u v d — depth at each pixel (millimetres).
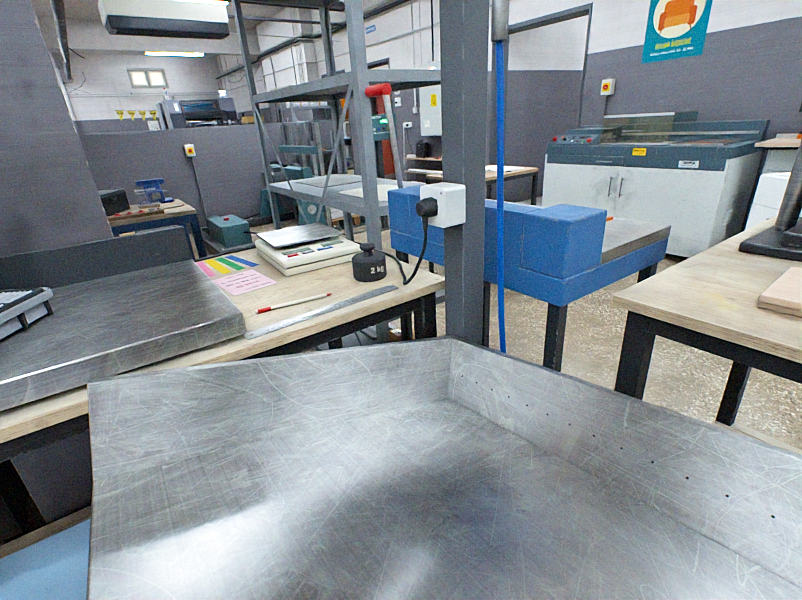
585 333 2437
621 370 808
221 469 577
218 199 5526
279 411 670
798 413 1733
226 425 625
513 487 575
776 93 3120
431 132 5953
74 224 1113
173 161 5109
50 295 743
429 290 915
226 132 5349
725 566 456
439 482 576
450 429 735
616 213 3644
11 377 564
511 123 5482
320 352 701
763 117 3212
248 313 831
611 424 590
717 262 870
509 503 539
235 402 627
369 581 407
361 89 1231
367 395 762
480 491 561
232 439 634
